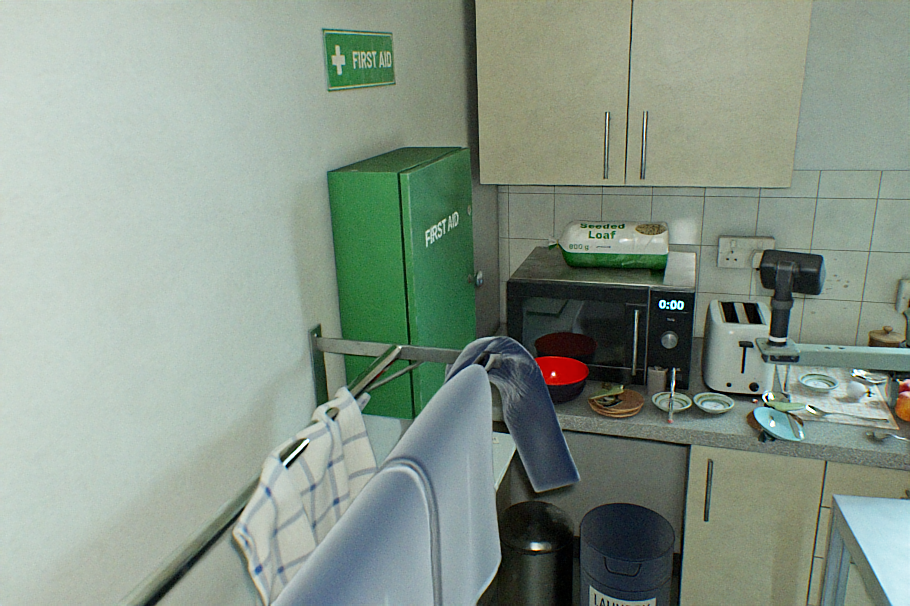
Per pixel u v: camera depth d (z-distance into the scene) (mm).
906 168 1956
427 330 1321
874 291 2073
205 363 951
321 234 1228
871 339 2003
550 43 1842
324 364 1260
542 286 1927
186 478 930
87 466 773
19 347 685
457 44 1850
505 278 2414
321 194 1219
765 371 1832
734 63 1727
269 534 804
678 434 1737
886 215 2003
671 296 1827
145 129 822
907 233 2001
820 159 2013
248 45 998
